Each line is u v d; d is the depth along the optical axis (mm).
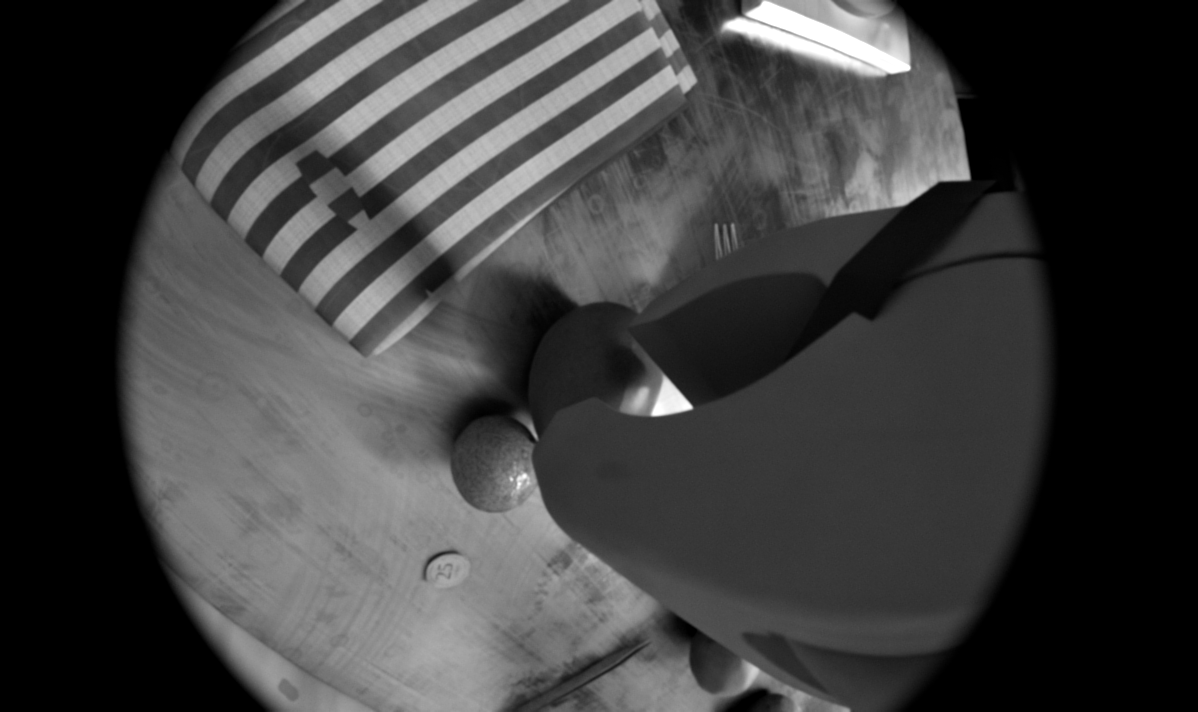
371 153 148
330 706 202
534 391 172
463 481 167
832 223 74
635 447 69
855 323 54
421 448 195
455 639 237
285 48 124
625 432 74
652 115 183
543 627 261
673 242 215
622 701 325
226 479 163
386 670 224
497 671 258
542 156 170
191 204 131
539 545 239
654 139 195
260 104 123
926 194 59
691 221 215
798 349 63
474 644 243
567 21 158
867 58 223
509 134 163
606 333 160
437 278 167
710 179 213
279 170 130
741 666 282
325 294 145
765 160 222
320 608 197
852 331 54
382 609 212
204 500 161
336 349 168
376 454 187
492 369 197
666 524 53
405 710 239
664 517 54
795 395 53
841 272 61
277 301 154
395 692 232
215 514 165
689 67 187
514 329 196
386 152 150
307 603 194
